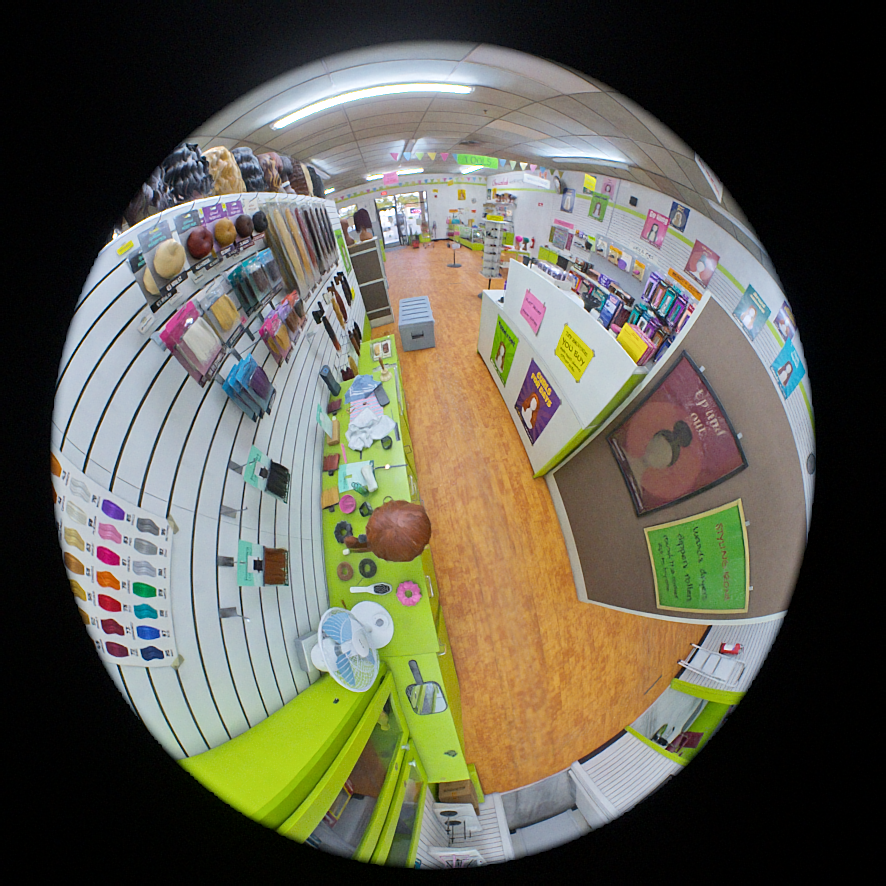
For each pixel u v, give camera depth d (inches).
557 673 36.91
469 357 98.74
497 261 101.77
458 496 68.97
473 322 114.59
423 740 13.83
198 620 5.30
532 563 56.65
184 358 6.90
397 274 175.79
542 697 33.22
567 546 56.33
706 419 10.21
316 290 39.18
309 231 26.10
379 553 19.10
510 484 69.12
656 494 22.00
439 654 25.57
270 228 13.21
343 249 62.51
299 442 30.44
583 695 28.82
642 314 43.86
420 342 100.29
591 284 62.25
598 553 40.18
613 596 31.91
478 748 25.04
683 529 14.93
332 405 43.27
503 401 84.89
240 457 16.45
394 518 19.81
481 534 62.80
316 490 33.41
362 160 65.41
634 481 27.89
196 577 7.06
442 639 35.48
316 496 32.94
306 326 34.97
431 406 86.17
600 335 25.47
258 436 20.15
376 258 79.85
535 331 45.29
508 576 55.90
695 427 12.56
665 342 37.74
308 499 30.09
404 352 104.38
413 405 87.17
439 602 54.35
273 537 19.40
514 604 51.56
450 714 16.69
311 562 25.87
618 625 39.11
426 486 71.37
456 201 208.14
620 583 30.24
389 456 37.26
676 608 11.95
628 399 26.76
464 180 167.57
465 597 54.43
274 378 24.47
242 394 15.03
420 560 29.19
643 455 24.98
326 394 44.34
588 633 41.40
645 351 18.30
